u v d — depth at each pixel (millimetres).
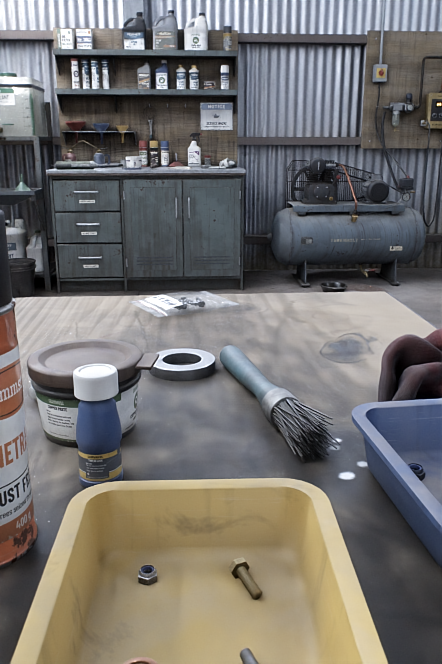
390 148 5290
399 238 4889
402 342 557
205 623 319
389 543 388
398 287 4970
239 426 548
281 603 333
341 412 576
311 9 5071
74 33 4829
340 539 318
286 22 5071
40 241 4948
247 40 4994
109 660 296
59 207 4601
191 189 4617
